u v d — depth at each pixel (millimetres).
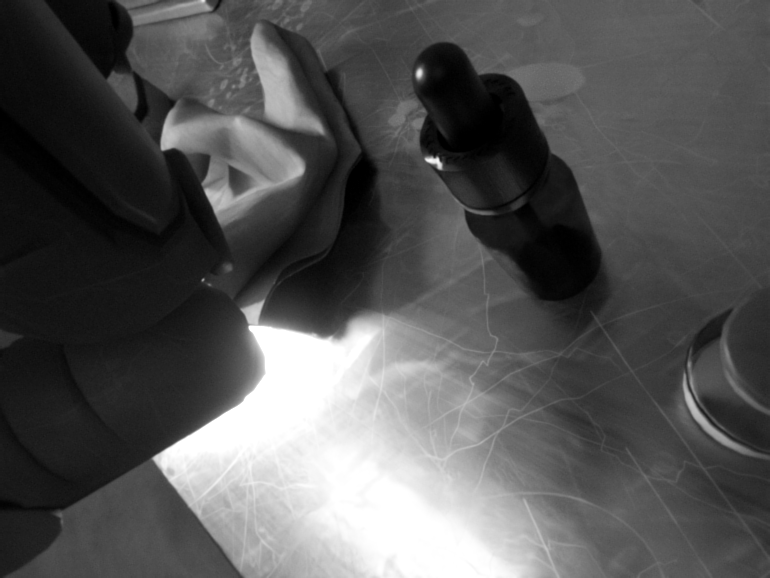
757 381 64
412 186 190
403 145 201
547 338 139
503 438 137
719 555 103
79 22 54
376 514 151
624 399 123
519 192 90
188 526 1398
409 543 142
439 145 88
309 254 199
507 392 141
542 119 166
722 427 101
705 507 107
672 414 116
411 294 173
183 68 370
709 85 138
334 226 205
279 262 199
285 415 188
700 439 111
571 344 135
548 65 172
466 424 145
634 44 156
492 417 141
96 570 1572
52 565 1725
